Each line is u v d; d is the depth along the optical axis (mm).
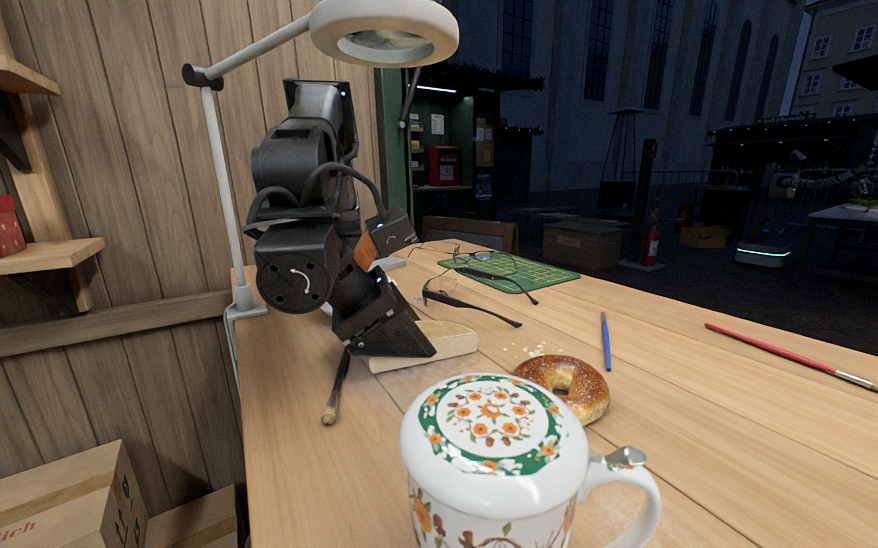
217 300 888
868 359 421
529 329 511
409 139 1043
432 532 145
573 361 368
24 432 776
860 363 413
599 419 325
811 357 427
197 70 465
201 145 827
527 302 617
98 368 820
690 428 313
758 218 4036
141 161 777
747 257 4070
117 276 800
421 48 406
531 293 662
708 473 266
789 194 3770
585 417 311
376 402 353
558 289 681
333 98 453
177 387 917
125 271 806
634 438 302
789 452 285
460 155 4945
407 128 1031
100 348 813
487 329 513
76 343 789
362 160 1039
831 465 272
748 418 326
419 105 4718
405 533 225
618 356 435
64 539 610
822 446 291
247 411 342
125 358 843
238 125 857
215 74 470
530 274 772
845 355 431
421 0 305
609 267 4032
